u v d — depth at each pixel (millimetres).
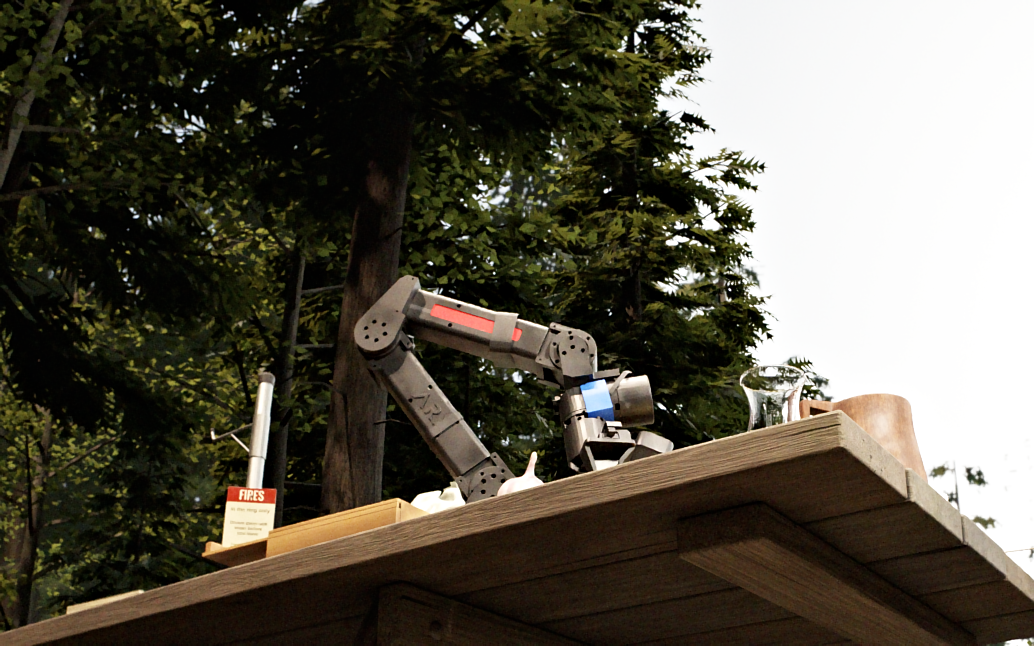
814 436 989
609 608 1409
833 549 1203
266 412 3542
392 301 1482
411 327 1512
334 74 11351
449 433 1449
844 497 1077
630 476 1074
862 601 1268
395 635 1262
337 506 9486
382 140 10689
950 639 1490
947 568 1295
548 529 1137
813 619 1333
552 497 1113
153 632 1479
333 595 1330
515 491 1142
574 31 9264
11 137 7842
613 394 1476
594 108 11161
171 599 1390
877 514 1123
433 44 9995
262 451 3500
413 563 1225
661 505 1084
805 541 1145
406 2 11327
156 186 8238
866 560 1259
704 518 1101
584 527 1135
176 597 1385
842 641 1608
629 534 1158
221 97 10959
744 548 1086
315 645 1554
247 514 3422
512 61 9545
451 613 1339
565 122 10578
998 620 1521
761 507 1076
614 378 1495
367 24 13212
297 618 1422
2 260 9255
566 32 9286
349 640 1530
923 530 1171
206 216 8871
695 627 1504
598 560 1233
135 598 1435
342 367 9928
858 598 1257
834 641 1597
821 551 1175
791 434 1000
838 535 1178
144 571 7985
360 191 10576
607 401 1470
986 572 1314
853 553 1234
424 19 9429
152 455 7895
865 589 1261
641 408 1481
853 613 1314
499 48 9279
